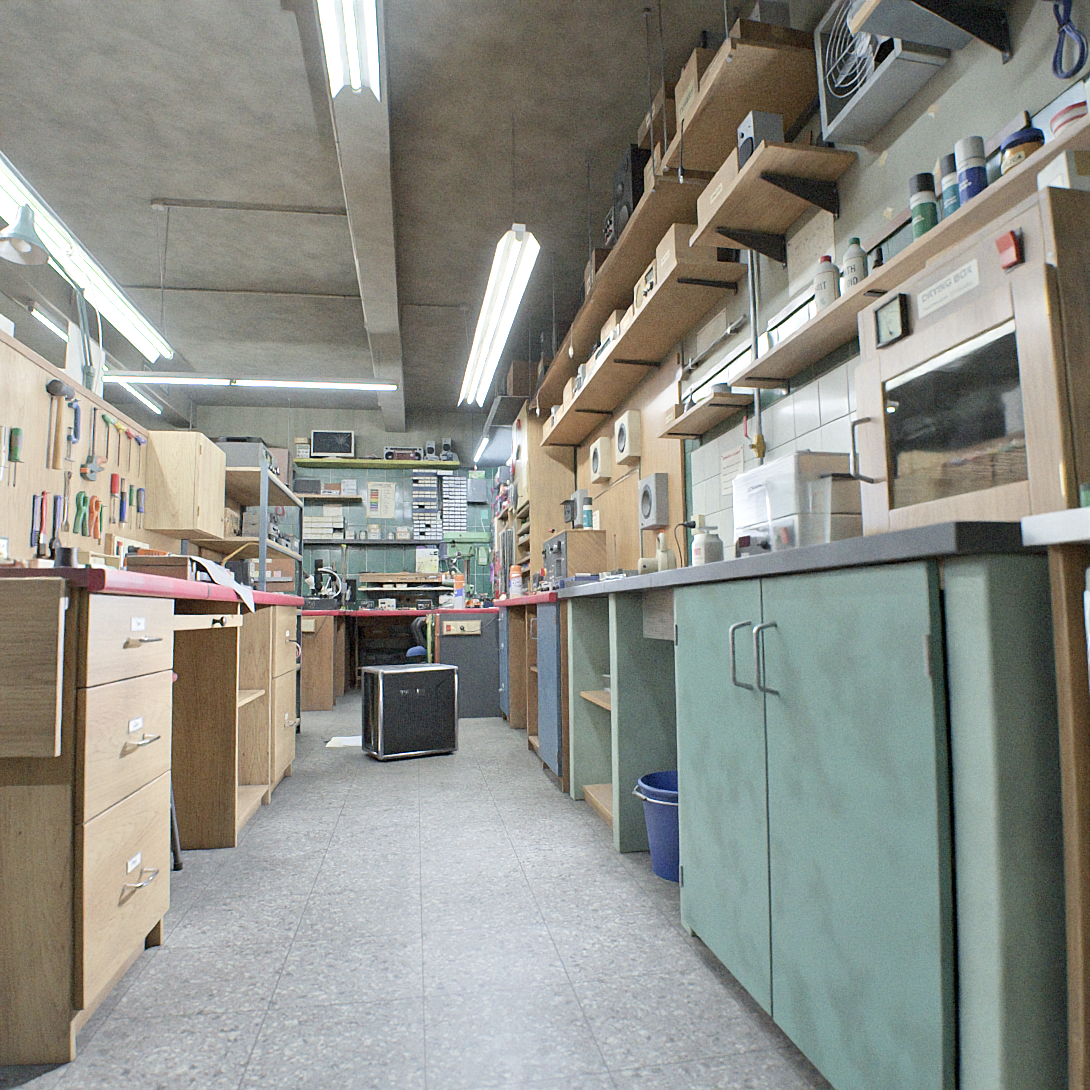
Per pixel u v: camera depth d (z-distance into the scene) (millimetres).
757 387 2445
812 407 2210
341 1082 1130
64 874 1186
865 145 1927
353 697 6610
